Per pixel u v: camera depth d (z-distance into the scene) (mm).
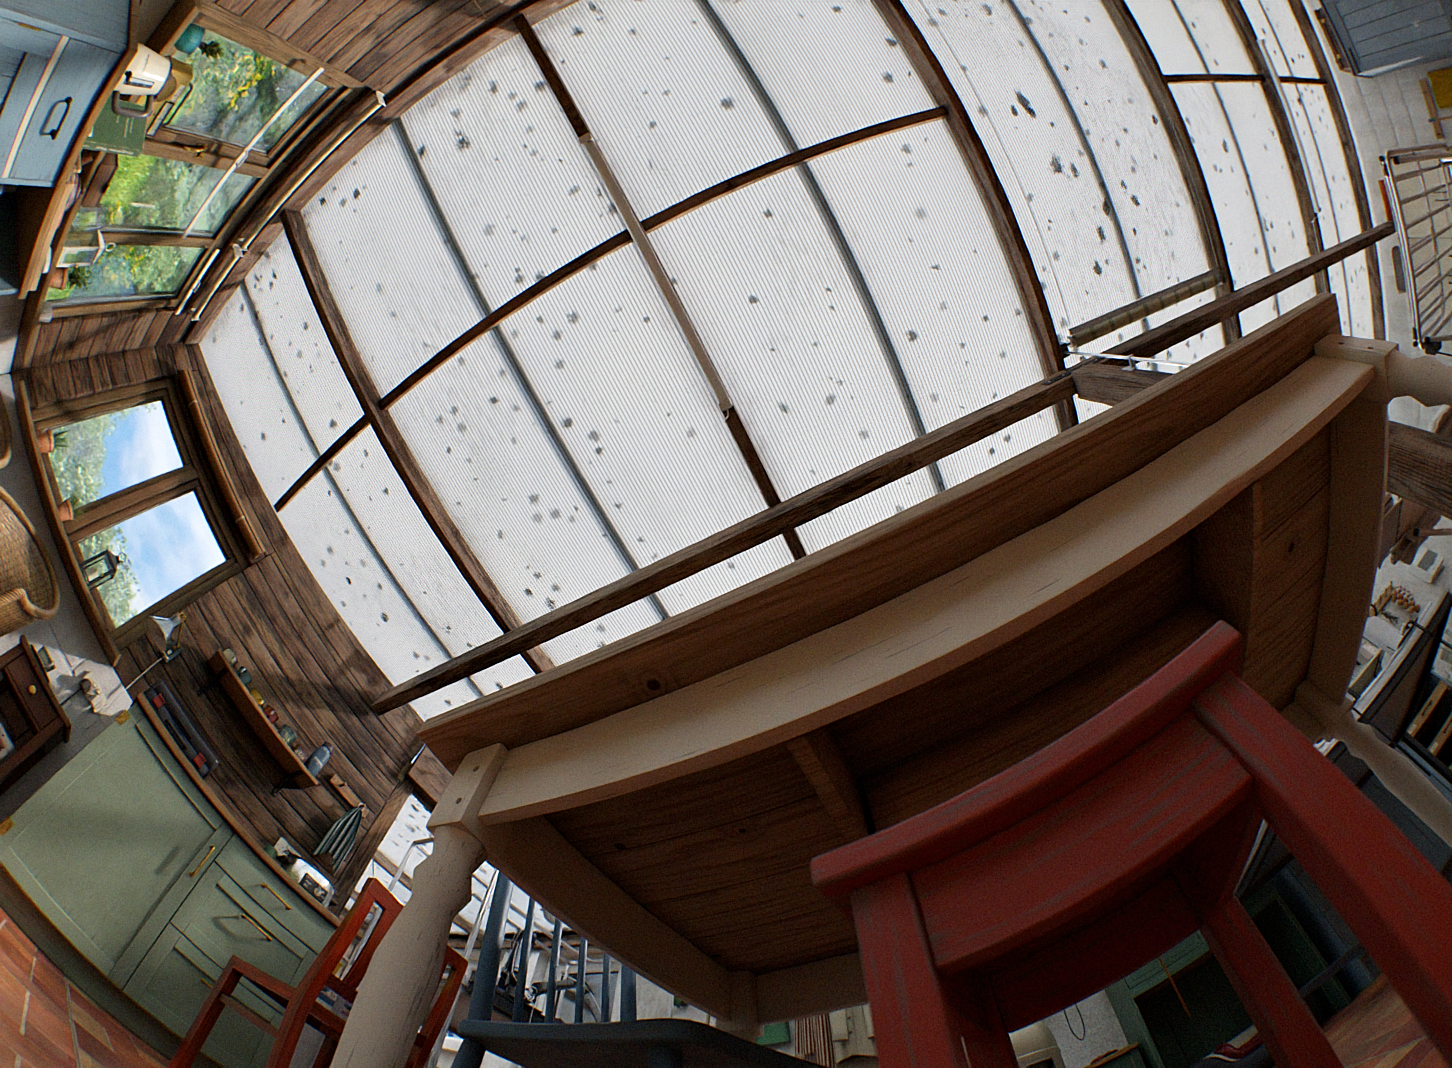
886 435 2132
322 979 598
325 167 1409
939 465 2190
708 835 610
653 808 592
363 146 1470
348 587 2305
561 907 522
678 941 690
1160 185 1648
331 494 2104
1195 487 370
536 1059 376
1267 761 141
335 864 1547
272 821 1381
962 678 532
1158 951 221
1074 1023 1310
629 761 446
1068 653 527
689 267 1847
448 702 2605
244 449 1965
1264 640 546
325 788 1765
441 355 1864
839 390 2054
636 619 2419
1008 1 1319
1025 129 1604
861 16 1414
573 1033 339
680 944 689
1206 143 1505
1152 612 515
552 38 1401
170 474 1458
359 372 1830
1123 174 1648
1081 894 164
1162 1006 1099
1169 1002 1092
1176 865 268
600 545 2269
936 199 1753
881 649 432
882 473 1909
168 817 725
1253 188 1565
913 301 1920
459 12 1077
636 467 2143
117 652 882
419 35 1078
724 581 2359
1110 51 1368
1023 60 1456
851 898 230
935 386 2057
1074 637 520
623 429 2080
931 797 488
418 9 940
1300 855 104
